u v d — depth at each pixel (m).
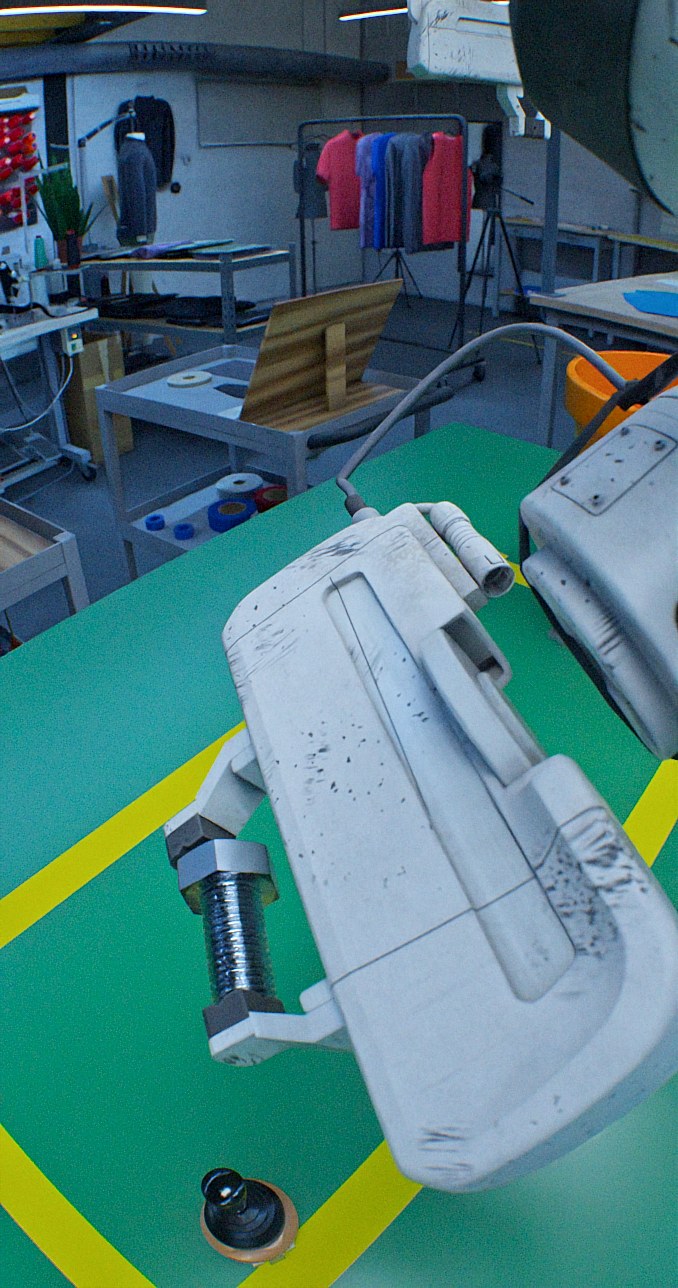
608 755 0.630
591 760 0.626
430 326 5.479
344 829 0.183
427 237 3.462
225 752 0.236
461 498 1.033
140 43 3.630
